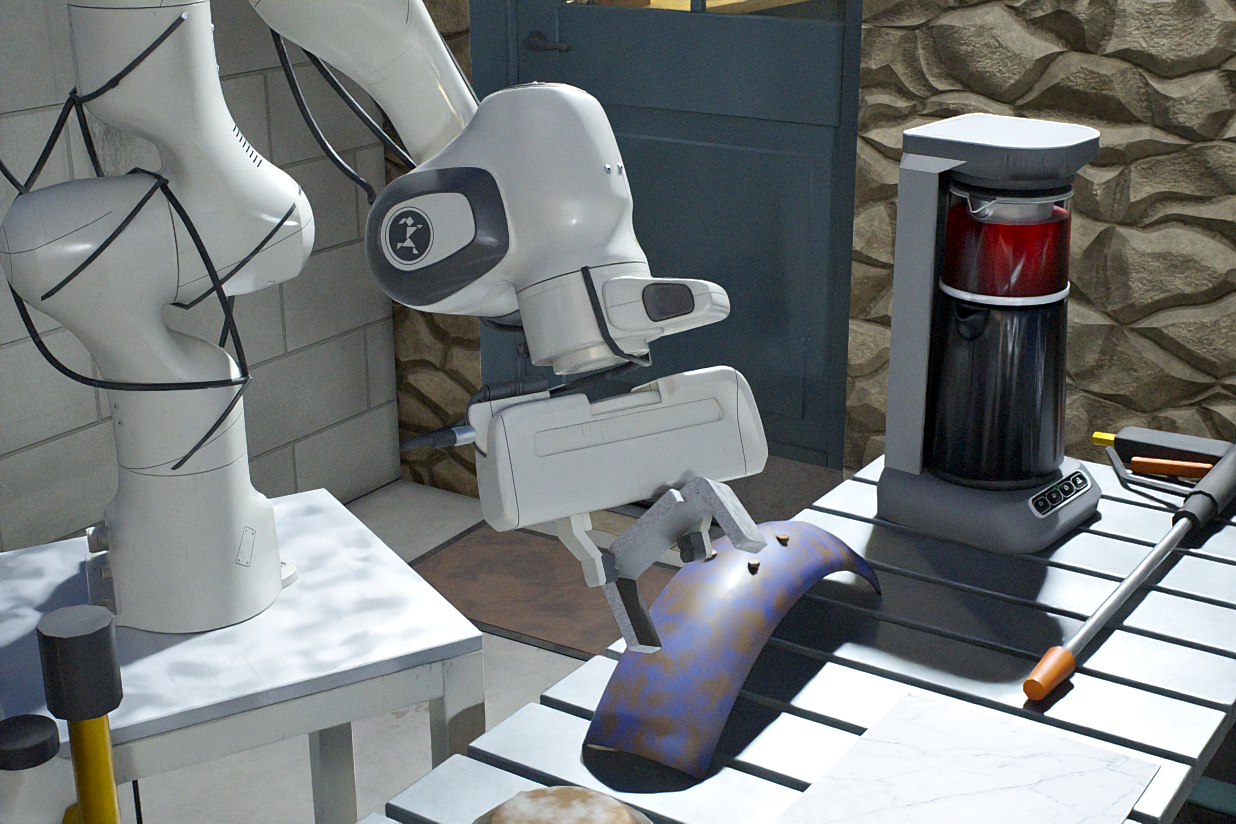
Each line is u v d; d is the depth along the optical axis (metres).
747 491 3.653
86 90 1.331
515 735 1.373
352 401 3.809
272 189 1.405
